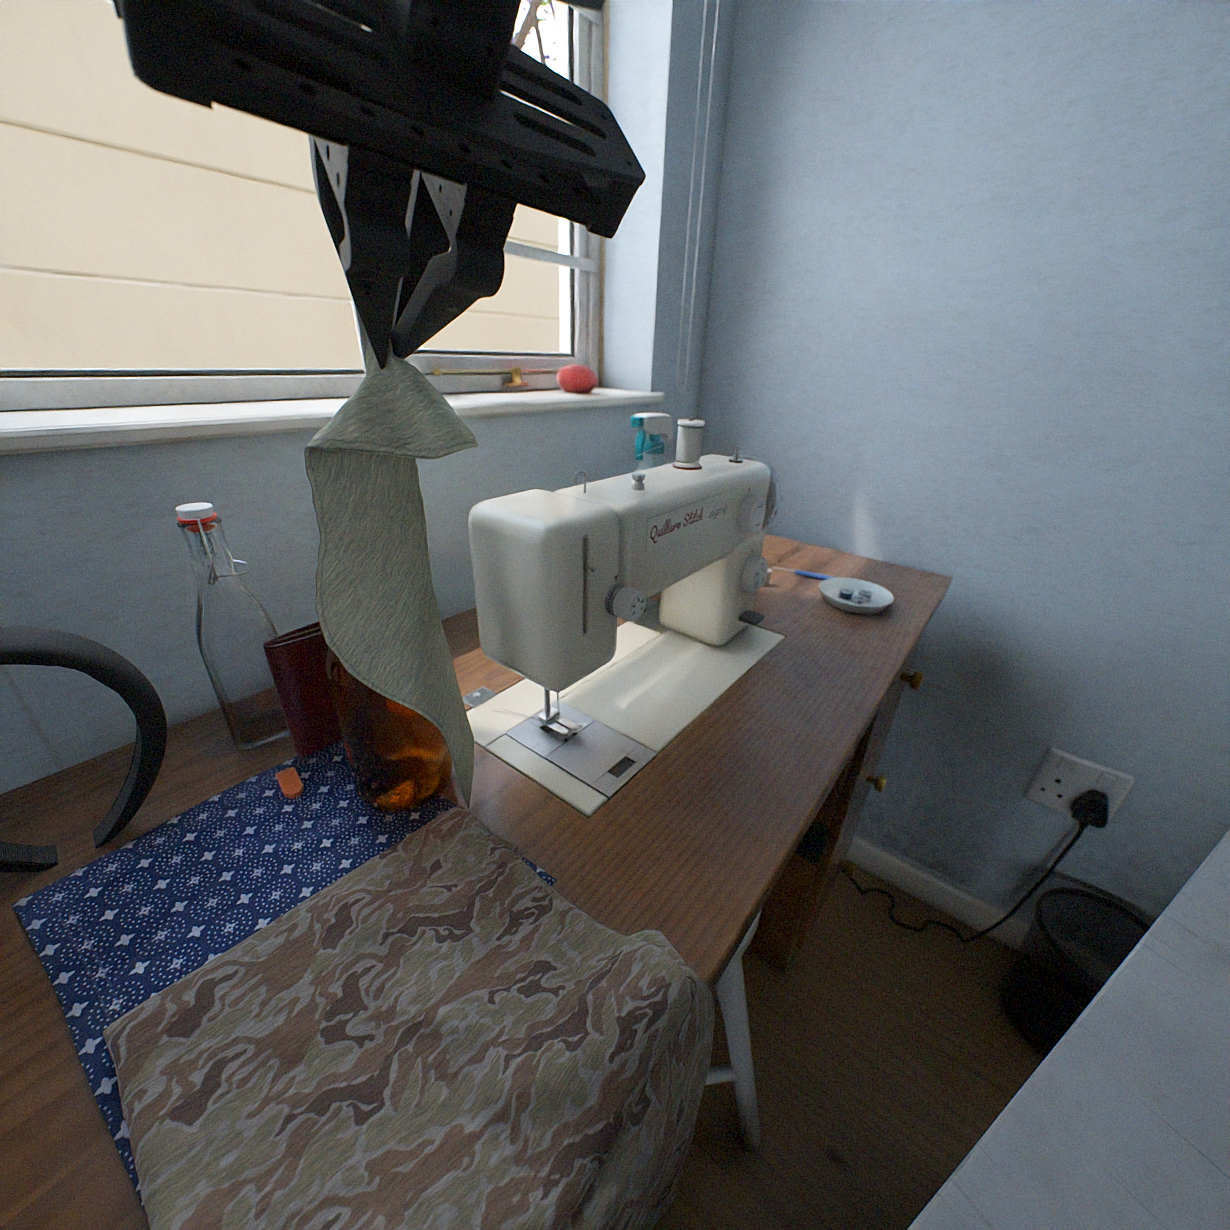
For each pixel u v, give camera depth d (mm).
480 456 736
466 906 328
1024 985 1044
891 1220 754
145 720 359
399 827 393
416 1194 215
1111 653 852
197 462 491
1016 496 857
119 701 501
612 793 434
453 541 744
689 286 984
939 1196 224
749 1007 993
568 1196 221
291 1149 229
